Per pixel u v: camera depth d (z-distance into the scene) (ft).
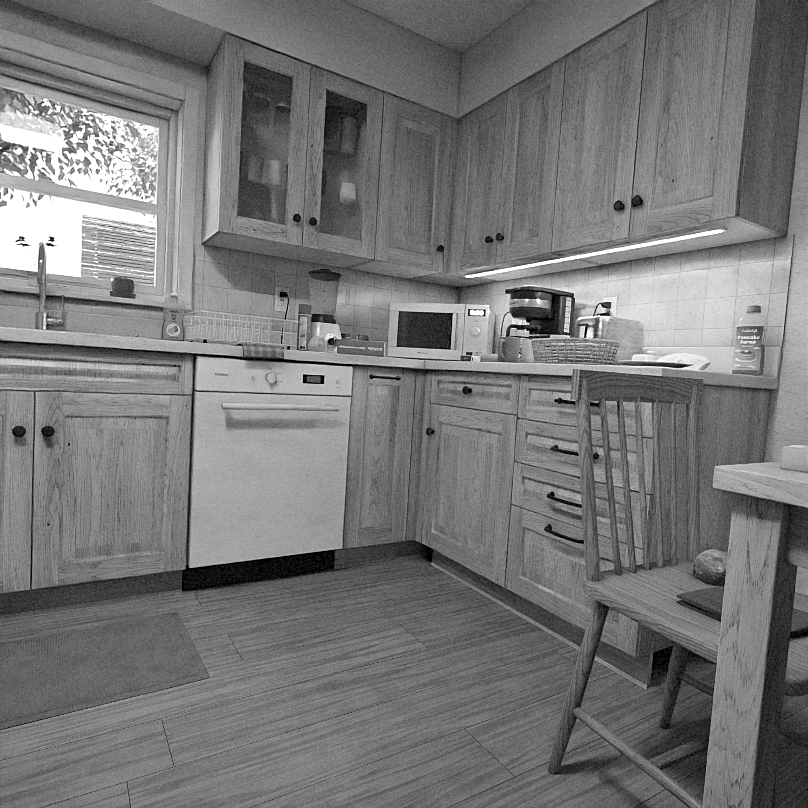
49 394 5.597
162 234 8.167
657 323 7.038
